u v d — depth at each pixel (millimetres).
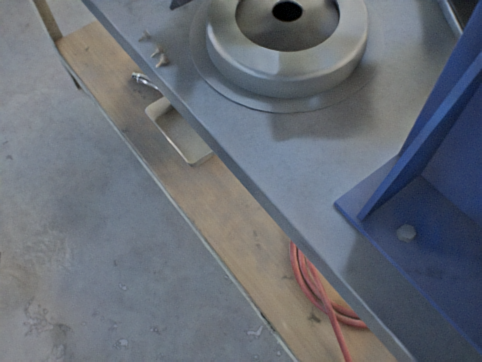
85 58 1481
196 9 640
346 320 1047
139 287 1318
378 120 540
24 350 1247
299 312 1073
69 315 1287
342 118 543
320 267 481
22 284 1335
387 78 569
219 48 559
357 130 534
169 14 637
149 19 633
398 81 566
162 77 583
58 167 1522
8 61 1757
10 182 1500
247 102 556
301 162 516
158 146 1310
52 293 1319
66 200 1462
